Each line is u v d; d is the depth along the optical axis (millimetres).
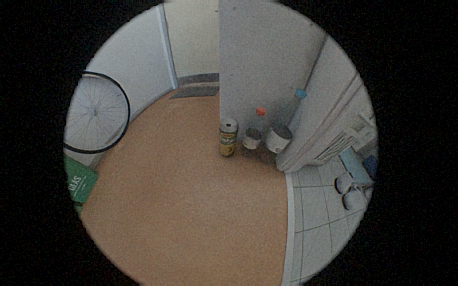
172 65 883
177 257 144
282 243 163
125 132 559
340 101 72
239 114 332
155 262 113
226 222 239
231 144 327
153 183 312
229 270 125
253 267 125
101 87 247
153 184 309
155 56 611
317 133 156
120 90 398
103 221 136
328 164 338
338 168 307
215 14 328
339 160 344
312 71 124
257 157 396
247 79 218
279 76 179
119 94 434
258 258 144
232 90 259
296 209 234
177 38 556
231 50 152
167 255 142
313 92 146
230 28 101
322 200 224
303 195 263
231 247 180
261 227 217
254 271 114
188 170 359
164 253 144
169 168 361
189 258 148
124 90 469
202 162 383
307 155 215
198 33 526
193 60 846
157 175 337
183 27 442
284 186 303
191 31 497
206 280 99
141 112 781
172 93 1073
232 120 294
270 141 280
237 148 428
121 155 396
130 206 227
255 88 235
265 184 317
